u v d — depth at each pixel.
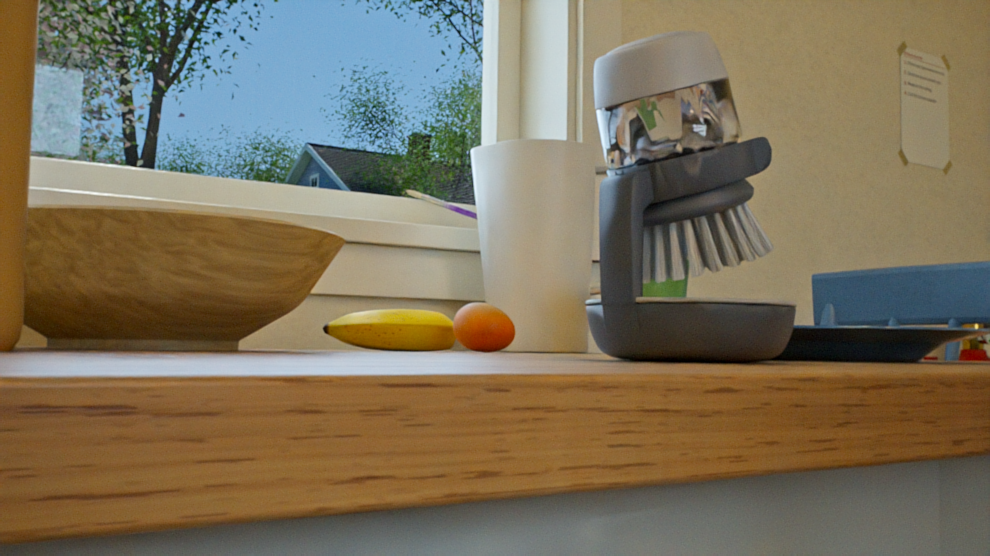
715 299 0.418
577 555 0.275
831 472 0.340
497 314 0.862
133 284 0.614
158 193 1.108
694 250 0.442
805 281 1.564
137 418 0.171
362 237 1.093
